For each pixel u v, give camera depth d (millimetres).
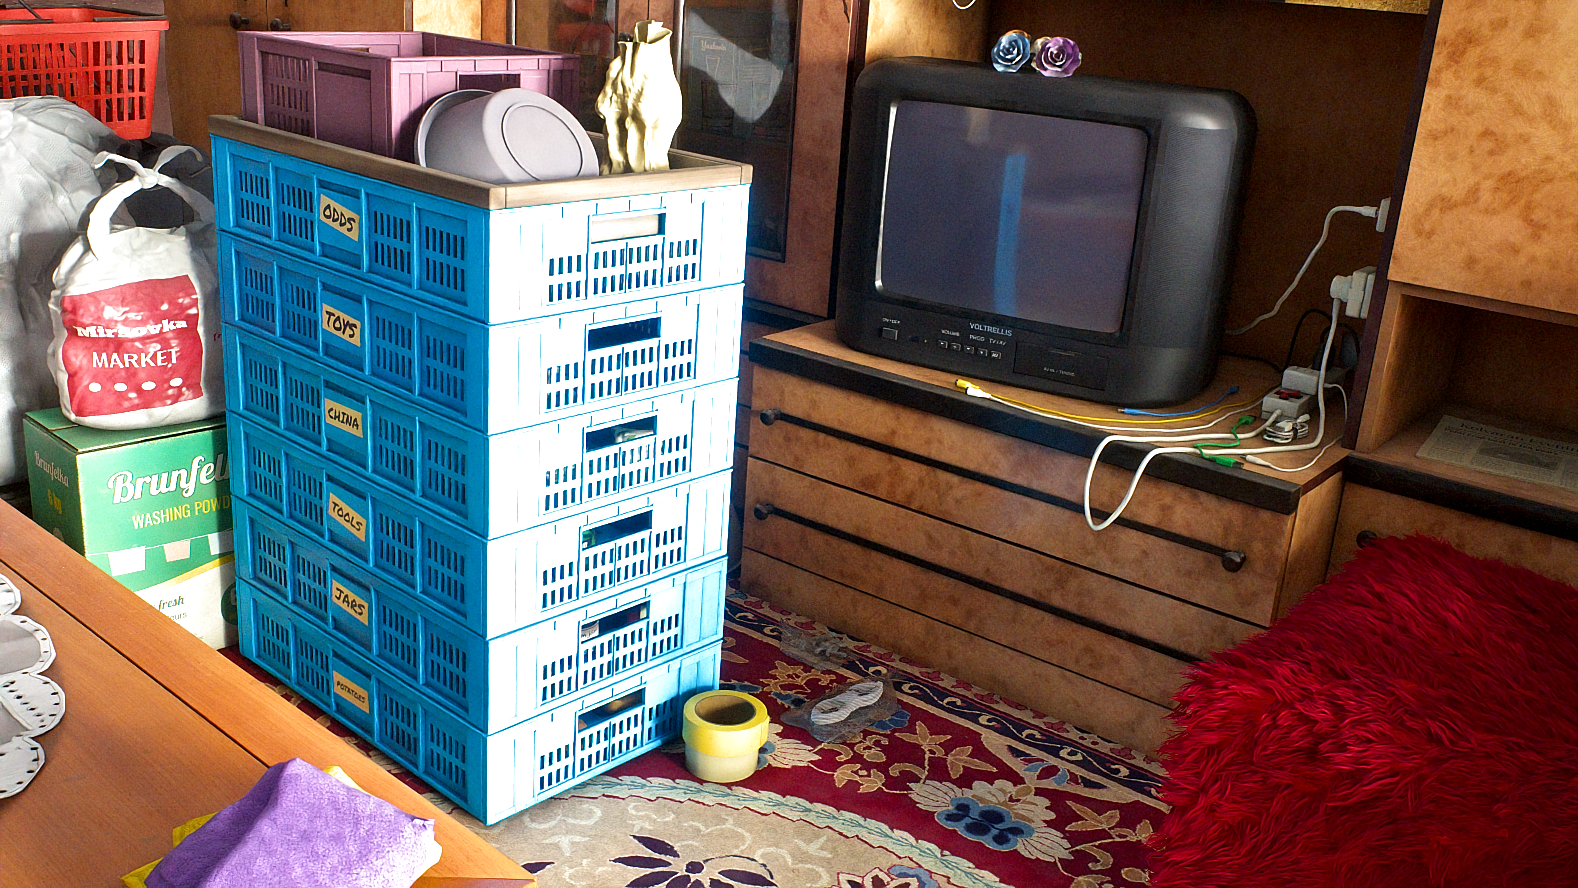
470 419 1660
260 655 2149
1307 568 2011
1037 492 2114
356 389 1817
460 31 2884
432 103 1760
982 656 2245
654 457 1858
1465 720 1458
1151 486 2005
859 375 2254
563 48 3080
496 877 914
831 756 2041
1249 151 2151
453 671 1805
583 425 1749
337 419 1861
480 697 1761
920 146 2214
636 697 2049
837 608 2406
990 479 2159
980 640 2241
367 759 1030
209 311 2064
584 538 1899
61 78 3003
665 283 1792
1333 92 2327
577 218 1661
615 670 1938
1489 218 1856
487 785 1788
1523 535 1912
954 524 2229
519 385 1656
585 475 1777
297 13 2975
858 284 2329
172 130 3269
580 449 1760
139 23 2829
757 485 2453
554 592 1794
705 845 1821
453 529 1730
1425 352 2148
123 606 1224
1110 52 2542
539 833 1821
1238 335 2509
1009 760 2063
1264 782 1557
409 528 1806
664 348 1819
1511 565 1929
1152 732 2090
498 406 1644
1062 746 2110
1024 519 2142
